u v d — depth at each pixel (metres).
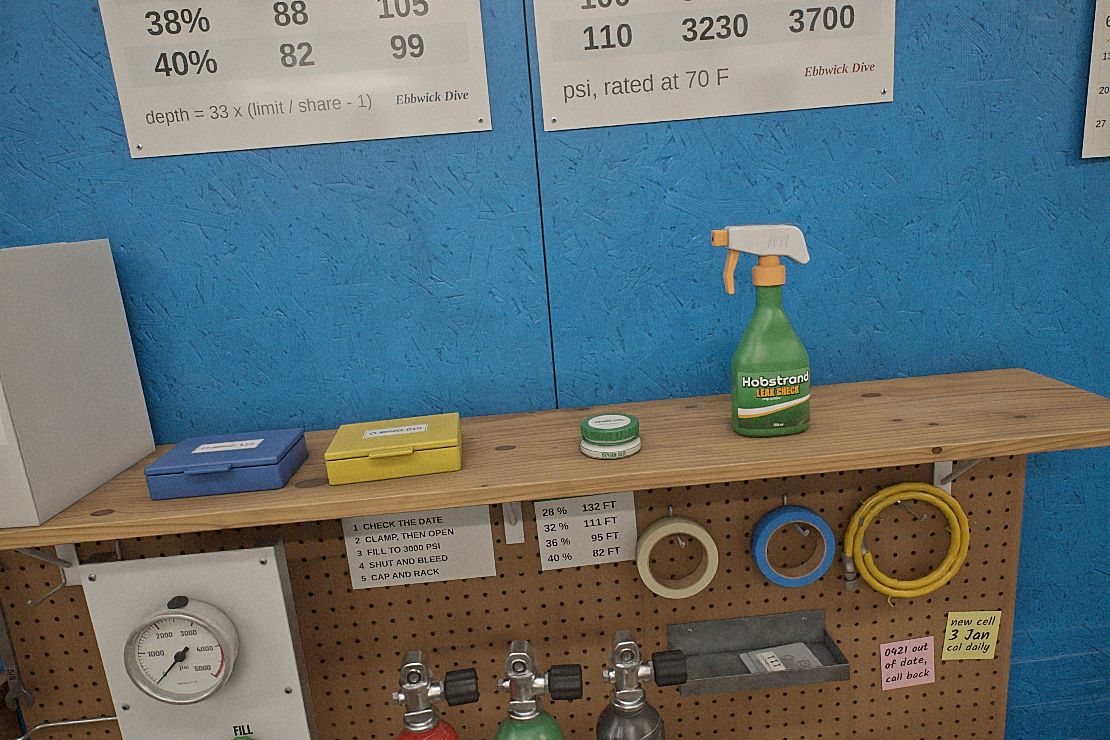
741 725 1.016
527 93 0.831
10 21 0.788
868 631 0.990
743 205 0.873
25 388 0.681
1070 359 0.940
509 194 0.856
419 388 0.907
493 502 0.695
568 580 0.950
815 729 1.024
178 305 0.868
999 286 0.912
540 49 0.818
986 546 0.971
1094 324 0.930
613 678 0.807
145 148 0.822
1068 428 0.718
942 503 0.923
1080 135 0.872
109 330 0.811
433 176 0.847
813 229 0.884
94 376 0.780
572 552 0.940
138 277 0.858
